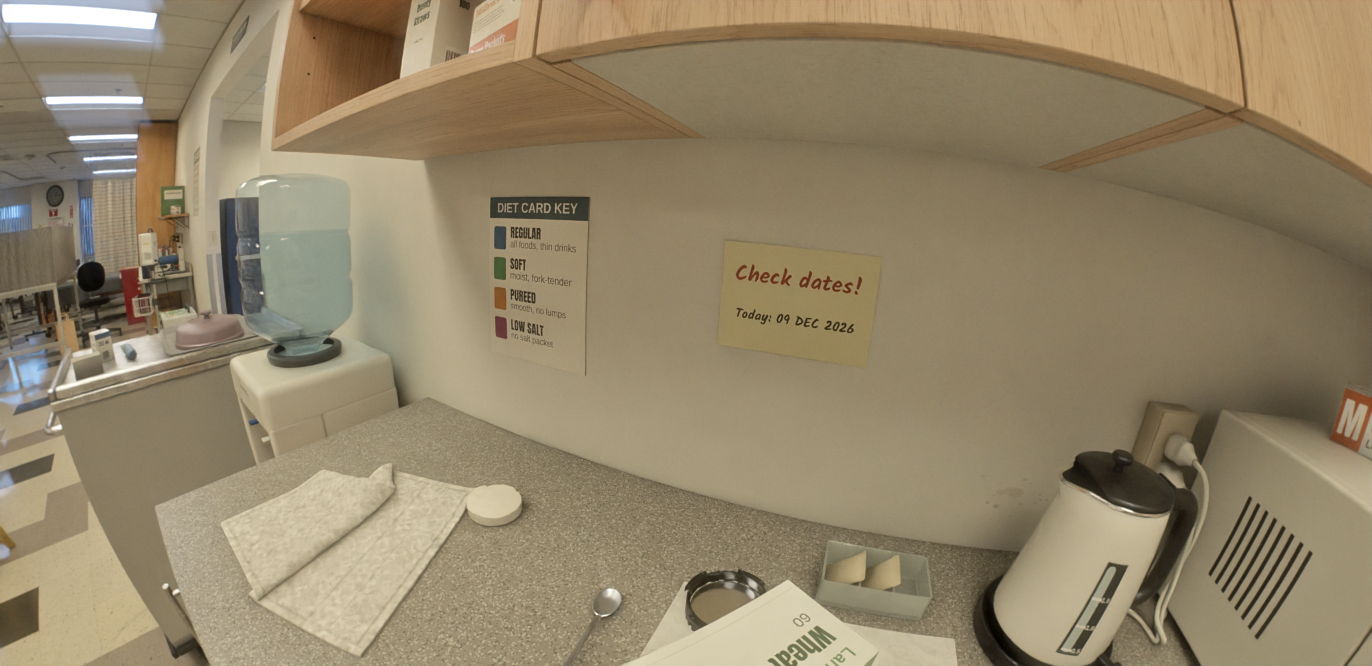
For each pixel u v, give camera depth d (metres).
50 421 0.304
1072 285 0.393
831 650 0.179
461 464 0.628
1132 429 0.373
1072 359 0.404
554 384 0.706
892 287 0.484
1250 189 0.172
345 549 0.385
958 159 0.427
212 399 0.721
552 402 0.715
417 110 0.367
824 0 0.181
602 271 0.632
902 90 0.258
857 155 0.473
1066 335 0.404
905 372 0.493
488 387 0.775
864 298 0.497
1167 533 0.347
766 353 0.558
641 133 0.517
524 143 0.600
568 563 0.455
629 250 0.609
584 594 0.410
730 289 0.560
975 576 0.418
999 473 0.458
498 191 0.687
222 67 1.558
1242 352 0.281
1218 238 0.287
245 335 0.914
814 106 0.335
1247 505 0.183
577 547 0.485
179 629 0.487
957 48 0.177
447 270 0.770
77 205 3.559
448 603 0.360
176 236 2.647
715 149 0.538
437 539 0.448
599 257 0.630
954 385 0.470
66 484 0.680
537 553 0.464
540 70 0.279
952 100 0.254
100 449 0.399
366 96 0.333
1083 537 0.252
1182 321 0.327
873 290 0.491
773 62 0.247
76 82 0.998
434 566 0.407
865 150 0.469
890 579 0.393
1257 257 0.255
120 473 0.443
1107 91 0.157
